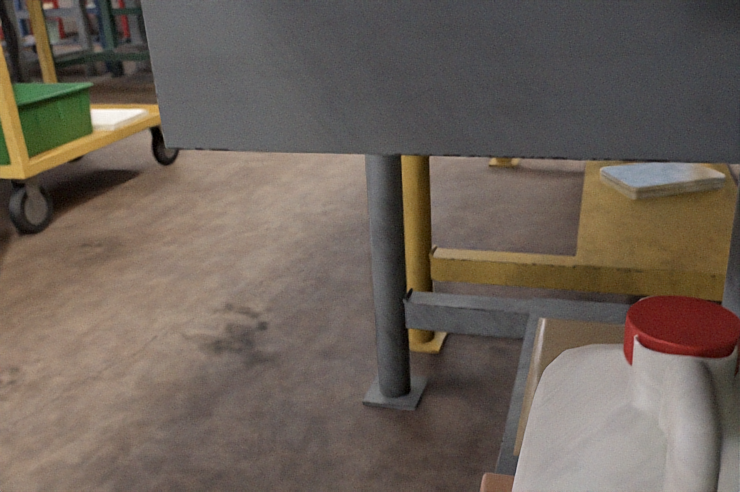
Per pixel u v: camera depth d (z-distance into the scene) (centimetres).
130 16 427.3
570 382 37.6
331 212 183.7
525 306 96.5
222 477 92.0
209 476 92.3
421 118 44.4
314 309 134.1
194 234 173.9
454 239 162.6
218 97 47.7
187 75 47.7
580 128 42.0
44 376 116.9
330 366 115.3
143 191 208.8
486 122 43.4
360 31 43.4
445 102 43.6
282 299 138.7
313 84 45.5
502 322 96.2
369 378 111.5
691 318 32.4
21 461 97.0
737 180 190.8
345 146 46.5
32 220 177.7
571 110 41.7
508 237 162.0
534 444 34.8
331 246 162.4
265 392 109.4
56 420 105.4
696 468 24.7
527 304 97.1
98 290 146.8
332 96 45.5
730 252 86.2
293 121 46.8
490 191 192.8
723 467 29.3
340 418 102.4
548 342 86.8
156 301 140.7
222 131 48.5
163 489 90.5
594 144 42.1
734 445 29.9
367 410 103.8
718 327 31.6
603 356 37.6
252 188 206.1
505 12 40.8
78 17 415.6
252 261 156.7
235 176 218.3
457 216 176.3
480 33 41.6
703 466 24.7
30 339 128.9
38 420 105.6
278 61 45.6
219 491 89.6
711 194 132.8
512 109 42.7
